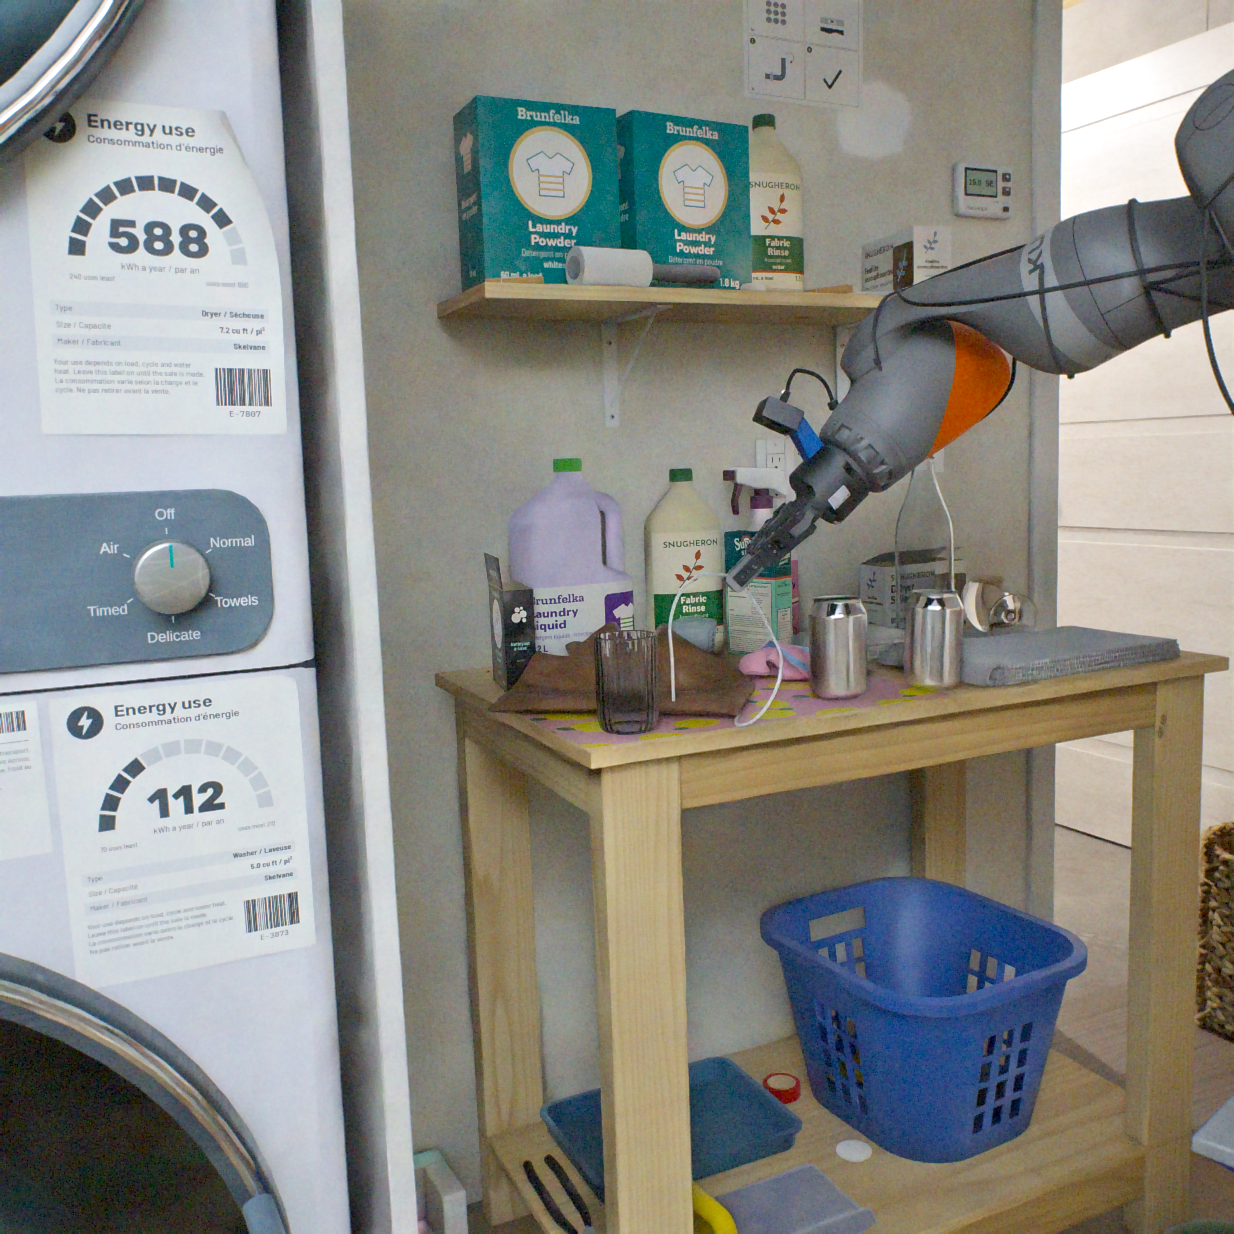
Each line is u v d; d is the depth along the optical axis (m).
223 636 0.718
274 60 0.708
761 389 1.832
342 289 0.791
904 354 1.211
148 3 0.670
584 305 1.527
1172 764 1.547
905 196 1.910
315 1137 0.783
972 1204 1.490
